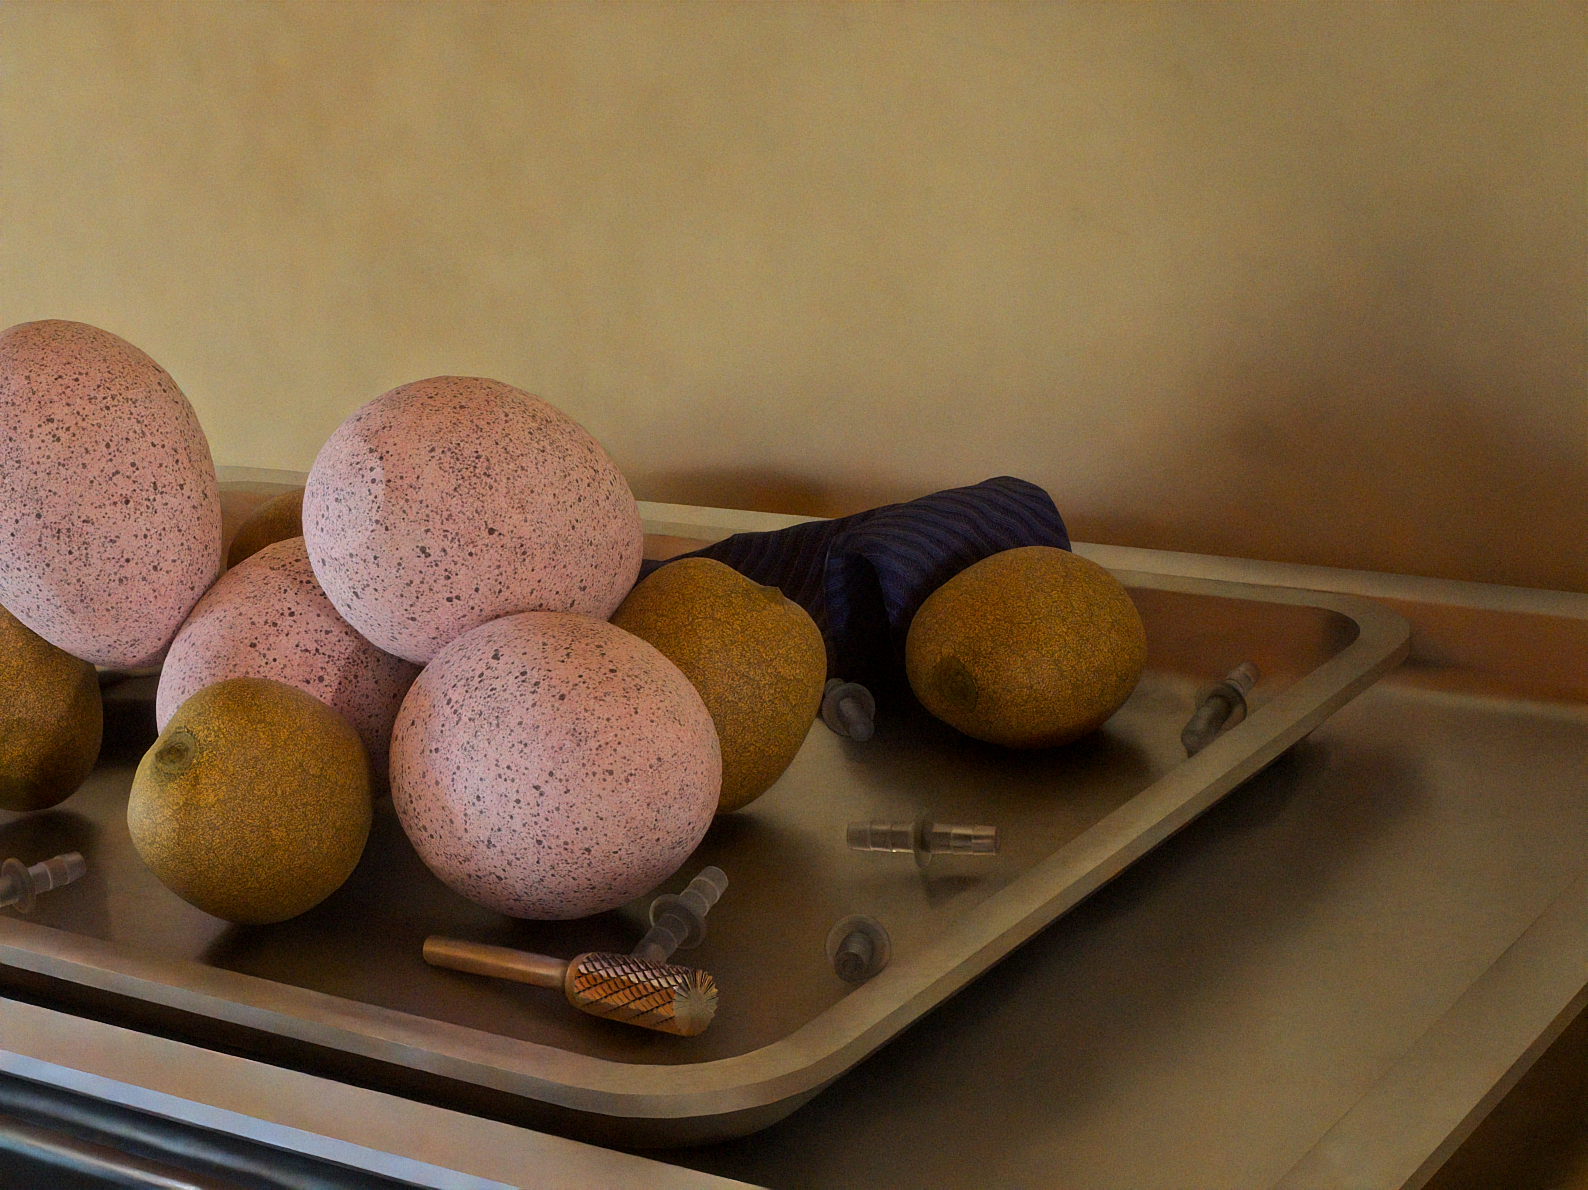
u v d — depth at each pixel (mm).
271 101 937
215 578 675
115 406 653
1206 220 746
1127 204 759
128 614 661
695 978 549
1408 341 721
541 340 898
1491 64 684
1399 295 718
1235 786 625
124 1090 528
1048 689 649
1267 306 743
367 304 938
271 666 642
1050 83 762
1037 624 651
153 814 603
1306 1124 502
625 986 555
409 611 615
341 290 943
